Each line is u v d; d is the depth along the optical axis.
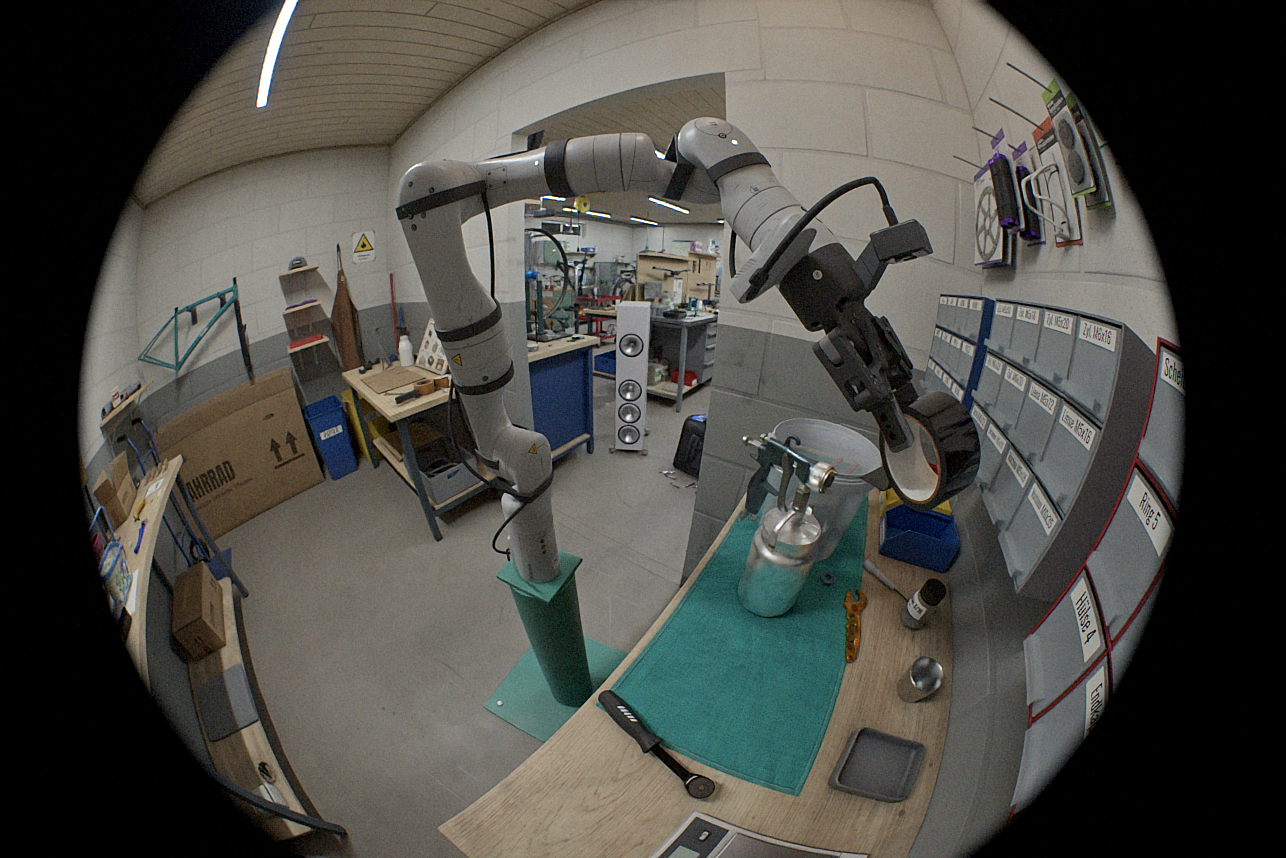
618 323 2.227
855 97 0.485
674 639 0.419
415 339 2.271
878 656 0.344
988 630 0.239
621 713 0.297
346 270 1.975
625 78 0.792
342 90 0.744
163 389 0.704
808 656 0.371
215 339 1.116
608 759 0.258
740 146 0.247
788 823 0.154
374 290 2.257
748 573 0.448
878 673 0.318
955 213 0.483
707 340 3.509
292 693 0.605
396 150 1.746
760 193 0.245
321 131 1.050
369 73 0.724
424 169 0.257
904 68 0.334
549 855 0.131
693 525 1.334
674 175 0.290
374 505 1.866
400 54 0.687
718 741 0.275
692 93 1.568
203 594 0.501
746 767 0.238
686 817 0.185
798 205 0.241
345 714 0.662
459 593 1.387
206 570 0.627
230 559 1.030
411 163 1.660
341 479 2.063
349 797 0.329
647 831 0.171
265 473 1.531
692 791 0.204
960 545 0.447
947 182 0.457
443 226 0.302
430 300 0.364
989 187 0.309
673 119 2.046
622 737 0.286
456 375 0.430
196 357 0.980
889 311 0.702
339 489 1.952
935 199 0.503
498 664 1.088
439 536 1.677
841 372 0.214
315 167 1.329
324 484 1.972
